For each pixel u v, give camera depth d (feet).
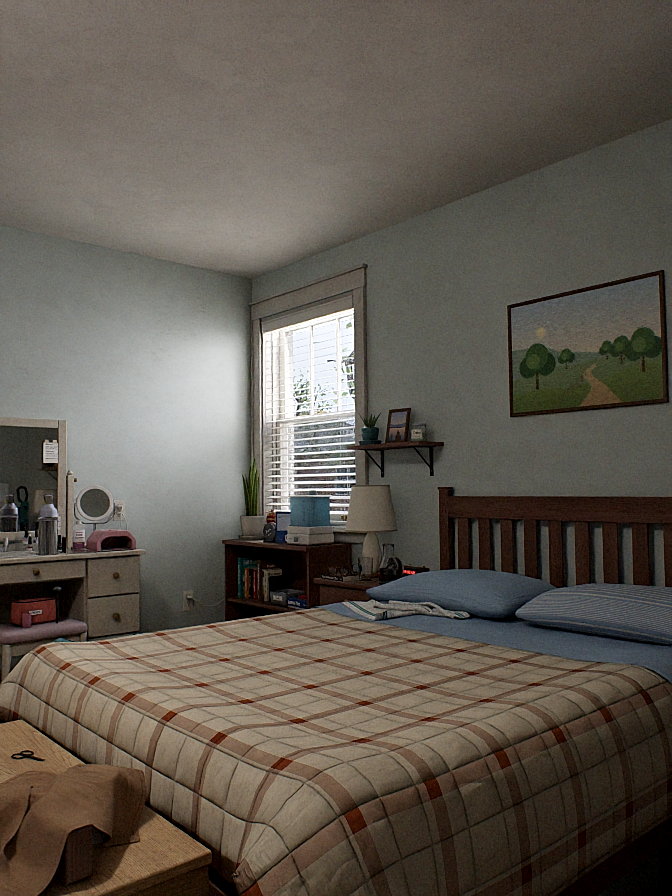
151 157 9.890
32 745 5.655
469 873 4.000
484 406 10.984
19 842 3.880
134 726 5.132
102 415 13.352
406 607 9.196
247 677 6.101
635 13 6.934
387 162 10.125
